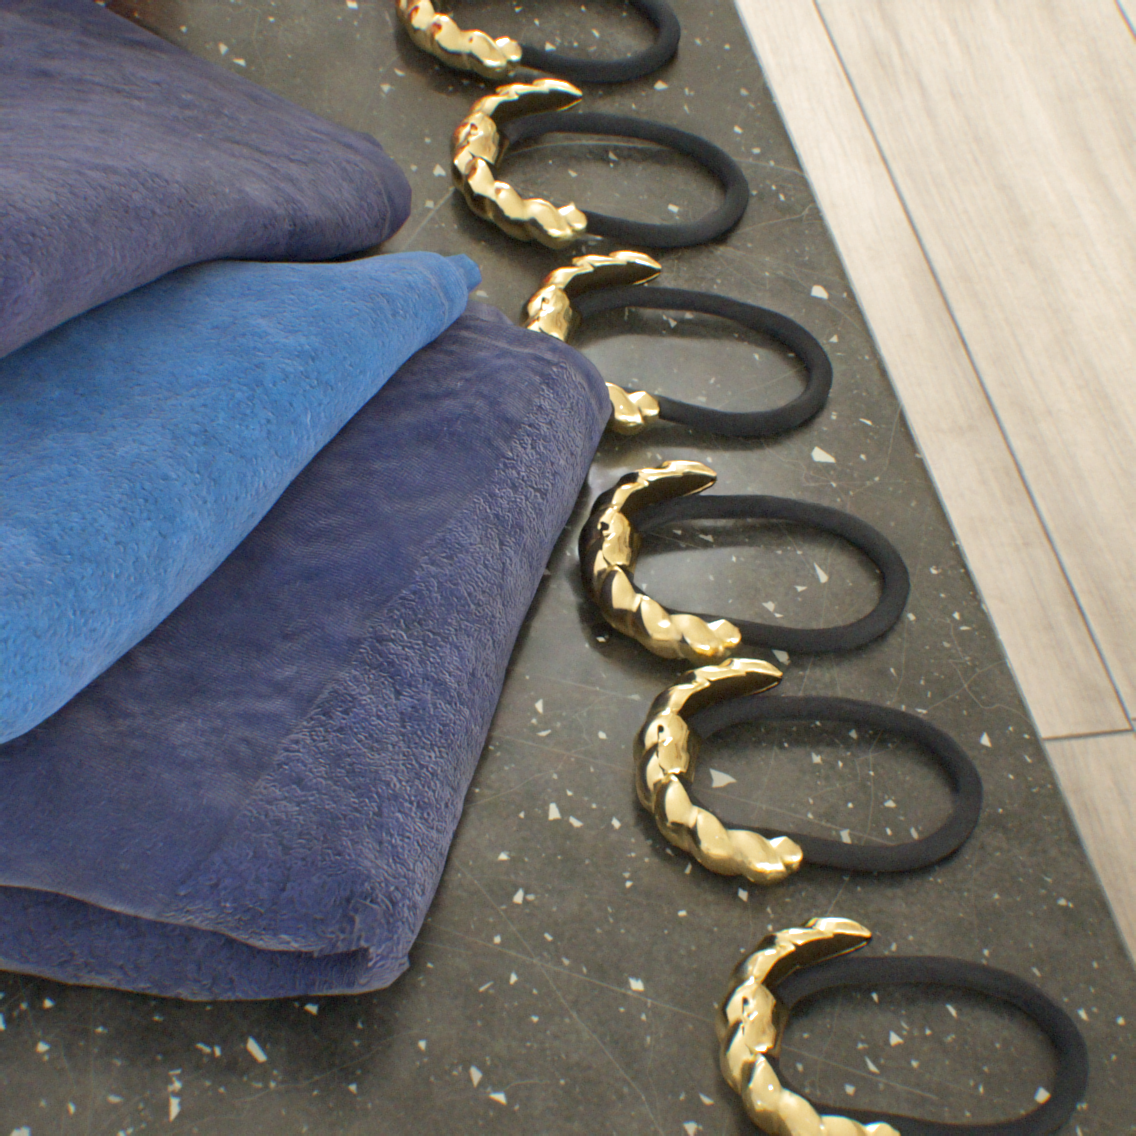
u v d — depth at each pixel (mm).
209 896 550
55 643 543
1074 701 1862
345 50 759
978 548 1935
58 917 560
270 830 555
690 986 590
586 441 653
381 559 603
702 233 728
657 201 739
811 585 664
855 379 709
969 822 621
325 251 679
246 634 588
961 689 651
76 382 598
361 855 559
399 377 642
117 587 557
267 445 594
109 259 599
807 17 2270
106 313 617
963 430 2004
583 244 725
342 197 686
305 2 769
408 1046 571
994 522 1952
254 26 760
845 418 700
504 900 597
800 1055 583
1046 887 619
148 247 609
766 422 688
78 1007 566
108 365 603
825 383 699
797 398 695
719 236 735
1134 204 2184
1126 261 2141
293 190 670
